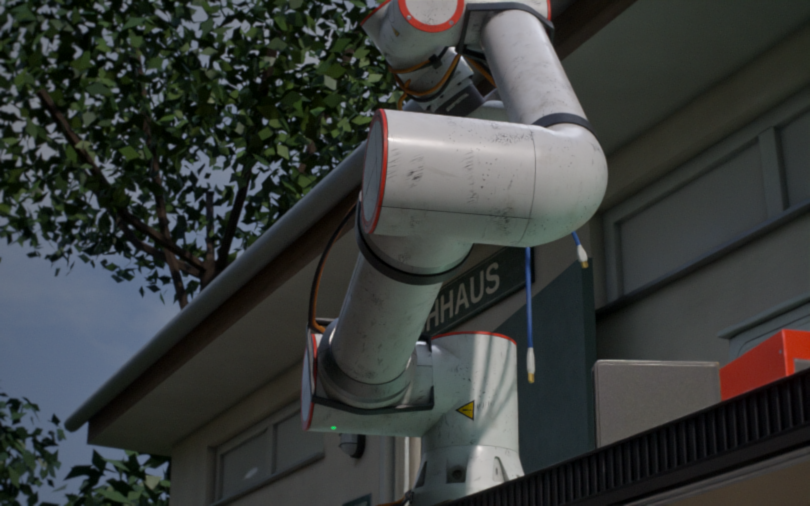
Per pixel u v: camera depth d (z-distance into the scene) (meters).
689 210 4.214
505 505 1.281
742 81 3.936
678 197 4.280
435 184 1.184
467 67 1.658
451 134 1.199
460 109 1.645
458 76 1.639
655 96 4.136
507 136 1.213
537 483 1.238
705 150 4.144
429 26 1.526
